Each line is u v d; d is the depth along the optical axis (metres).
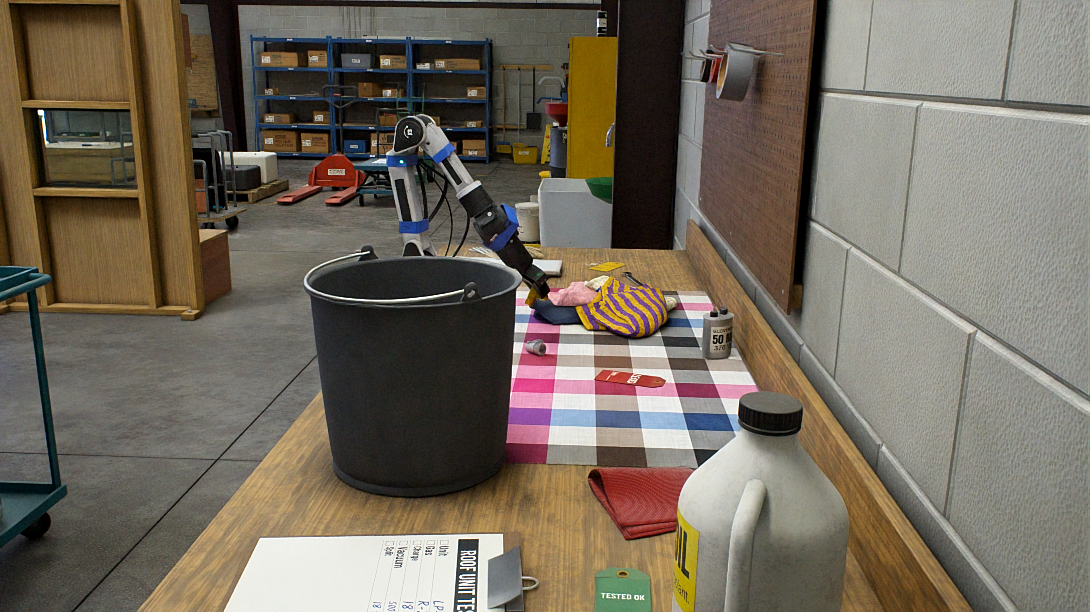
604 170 5.493
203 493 3.074
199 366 4.369
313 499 1.152
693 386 1.584
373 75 14.335
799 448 0.764
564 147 6.750
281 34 14.239
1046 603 0.687
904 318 1.003
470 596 0.938
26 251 5.278
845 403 1.219
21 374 4.217
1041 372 0.711
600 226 4.485
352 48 14.245
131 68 4.899
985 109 0.821
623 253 2.745
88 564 2.627
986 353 0.798
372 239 7.675
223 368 4.346
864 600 0.950
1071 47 0.670
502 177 12.255
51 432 2.716
